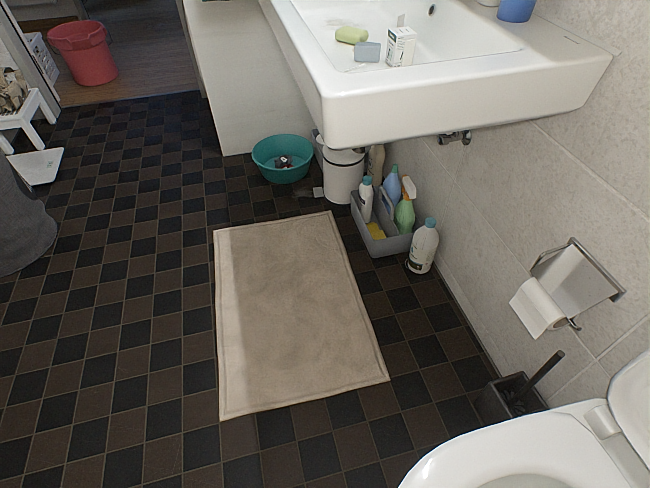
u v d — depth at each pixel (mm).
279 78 1684
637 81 574
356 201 1573
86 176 1811
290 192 1698
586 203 706
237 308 1285
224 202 1662
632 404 593
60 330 1247
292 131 1893
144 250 1479
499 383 953
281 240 1494
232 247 1475
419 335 1207
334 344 1188
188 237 1522
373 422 1033
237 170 1817
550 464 588
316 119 612
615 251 667
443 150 1177
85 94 2388
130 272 1407
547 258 832
